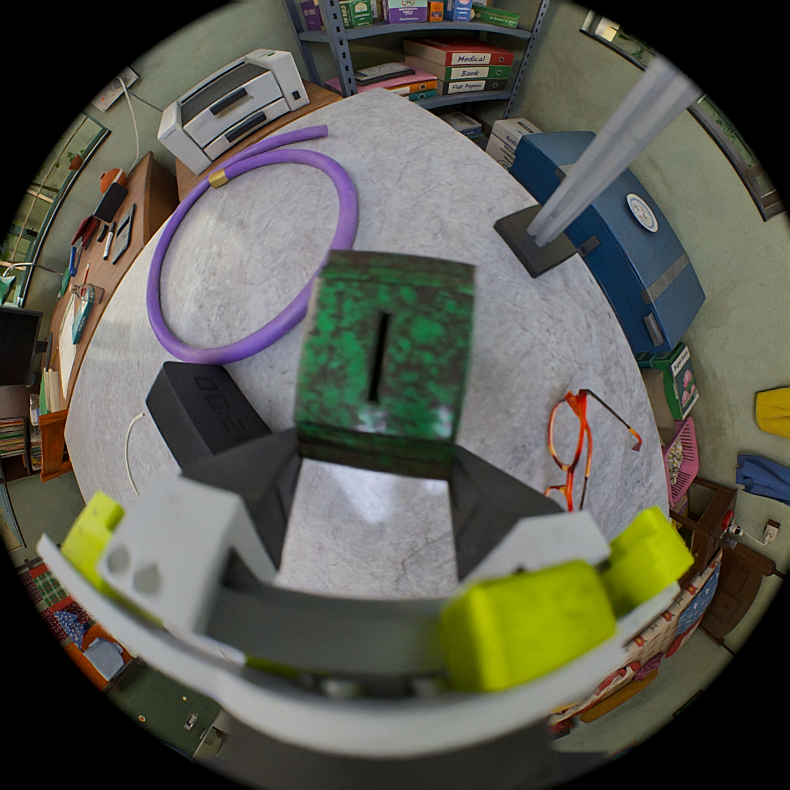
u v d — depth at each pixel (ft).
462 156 0.586
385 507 0.628
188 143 0.776
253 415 0.604
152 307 0.587
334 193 0.604
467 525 0.238
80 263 0.876
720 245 0.851
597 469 0.606
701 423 2.189
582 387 0.601
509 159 2.529
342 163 0.599
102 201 0.604
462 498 0.259
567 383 0.602
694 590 1.324
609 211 1.330
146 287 0.583
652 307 1.385
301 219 0.610
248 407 0.608
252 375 0.628
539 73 1.096
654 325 1.409
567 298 0.594
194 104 0.591
